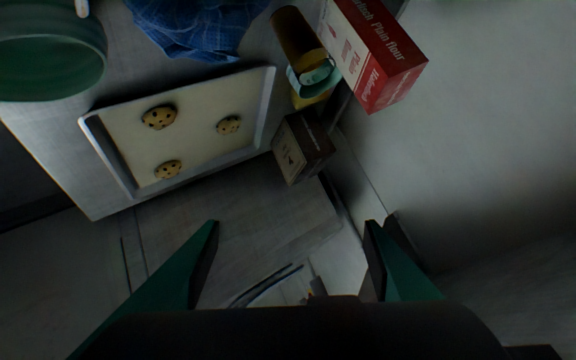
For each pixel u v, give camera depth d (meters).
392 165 0.885
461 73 0.636
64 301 1.873
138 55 0.477
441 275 0.765
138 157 0.680
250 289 0.934
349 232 1.188
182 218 0.906
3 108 0.426
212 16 0.470
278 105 0.847
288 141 0.915
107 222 2.165
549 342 0.304
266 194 1.019
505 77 0.563
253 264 0.892
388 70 0.496
